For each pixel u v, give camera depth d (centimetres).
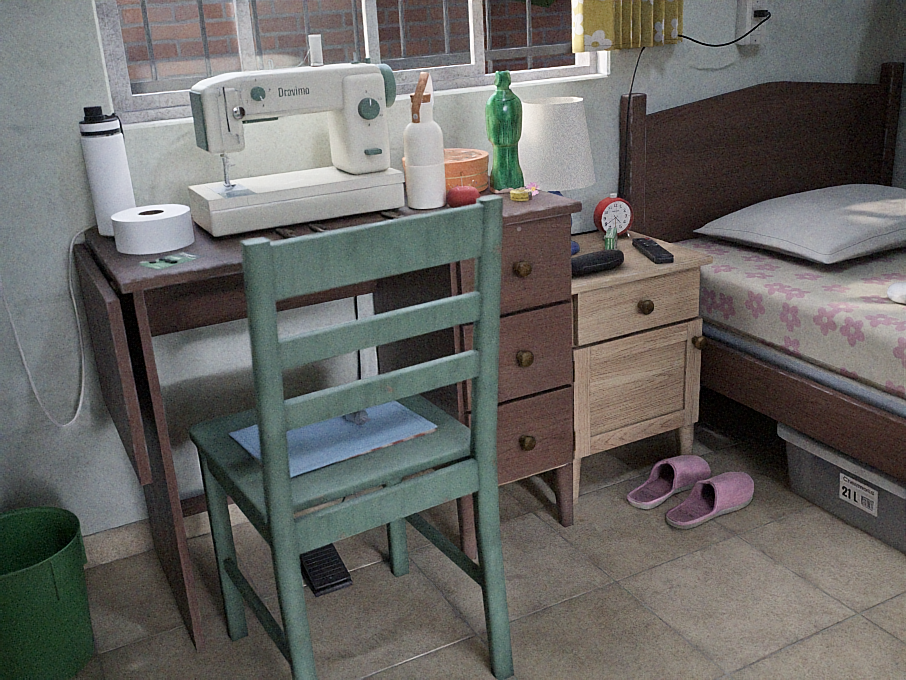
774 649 173.0
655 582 194.2
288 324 216.4
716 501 214.5
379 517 149.2
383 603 192.5
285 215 177.6
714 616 182.8
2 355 189.7
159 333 198.9
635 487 231.0
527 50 243.2
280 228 180.1
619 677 168.2
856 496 205.9
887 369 186.5
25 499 200.2
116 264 161.3
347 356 225.8
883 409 190.5
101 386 196.8
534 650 176.3
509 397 195.0
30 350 191.9
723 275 223.3
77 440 201.7
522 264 183.4
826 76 271.2
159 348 204.1
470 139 224.3
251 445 161.5
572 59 565.3
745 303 218.0
